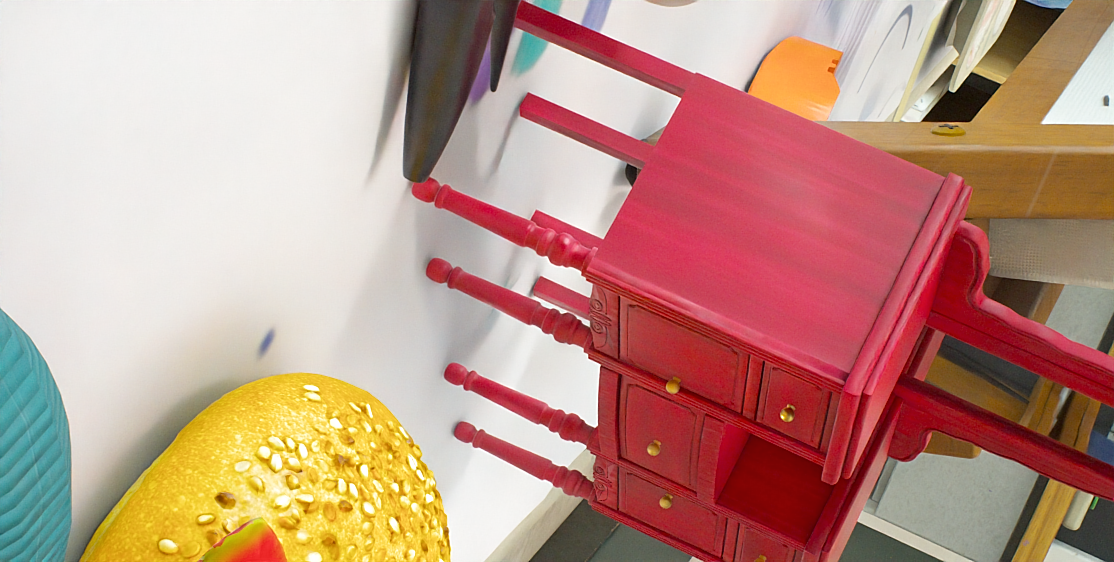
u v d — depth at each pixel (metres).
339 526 0.268
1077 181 0.451
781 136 0.327
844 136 0.327
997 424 0.376
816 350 0.314
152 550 0.258
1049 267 0.476
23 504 0.057
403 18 0.295
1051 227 0.474
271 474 0.266
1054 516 2.497
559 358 0.470
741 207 0.323
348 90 0.287
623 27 0.407
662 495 0.387
